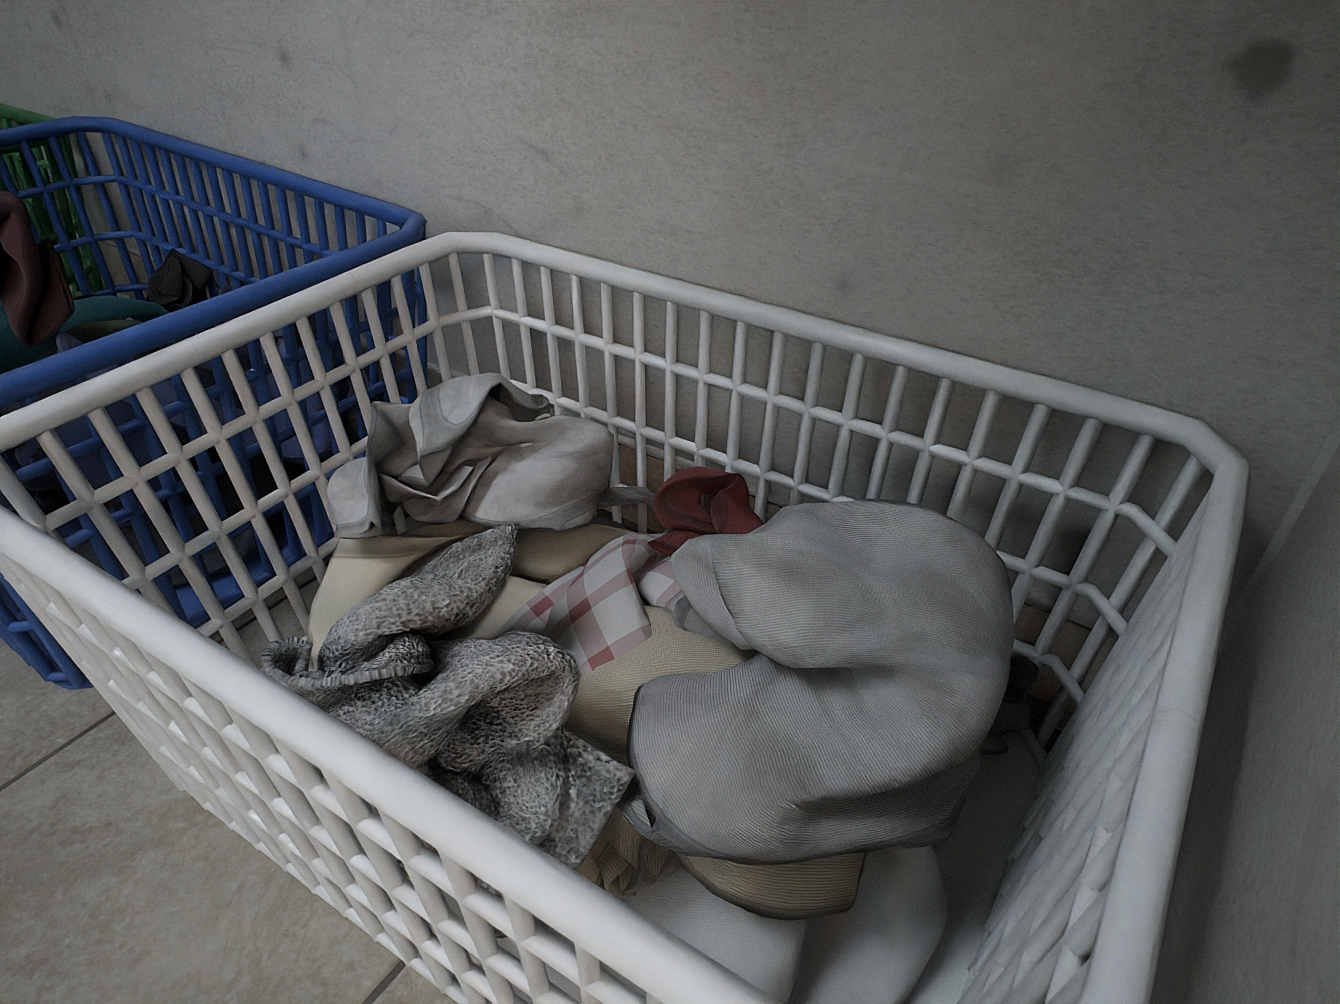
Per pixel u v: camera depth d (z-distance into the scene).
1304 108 0.403
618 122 0.615
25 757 0.600
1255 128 0.417
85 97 0.999
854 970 0.473
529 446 0.594
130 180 0.976
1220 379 0.479
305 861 0.464
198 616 0.693
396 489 0.540
